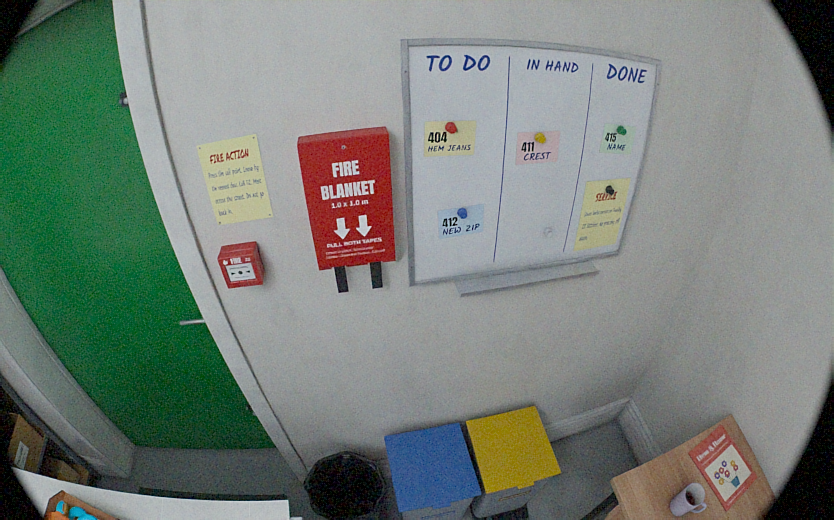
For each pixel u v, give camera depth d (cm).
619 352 141.6
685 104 80.6
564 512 144.8
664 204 99.5
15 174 76.1
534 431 132.5
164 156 68.1
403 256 94.8
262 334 102.5
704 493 72.0
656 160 89.9
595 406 167.7
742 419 94.4
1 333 87.1
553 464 120.3
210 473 164.0
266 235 85.2
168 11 52.8
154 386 139.9
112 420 152.9
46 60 61.9
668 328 141.0
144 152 66.7
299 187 80.0
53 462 122.0
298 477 158.0
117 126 80.2
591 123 80.0
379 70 68.6
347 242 84.3
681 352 134.5
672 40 69.5
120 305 113.0
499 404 144.6
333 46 64.4
